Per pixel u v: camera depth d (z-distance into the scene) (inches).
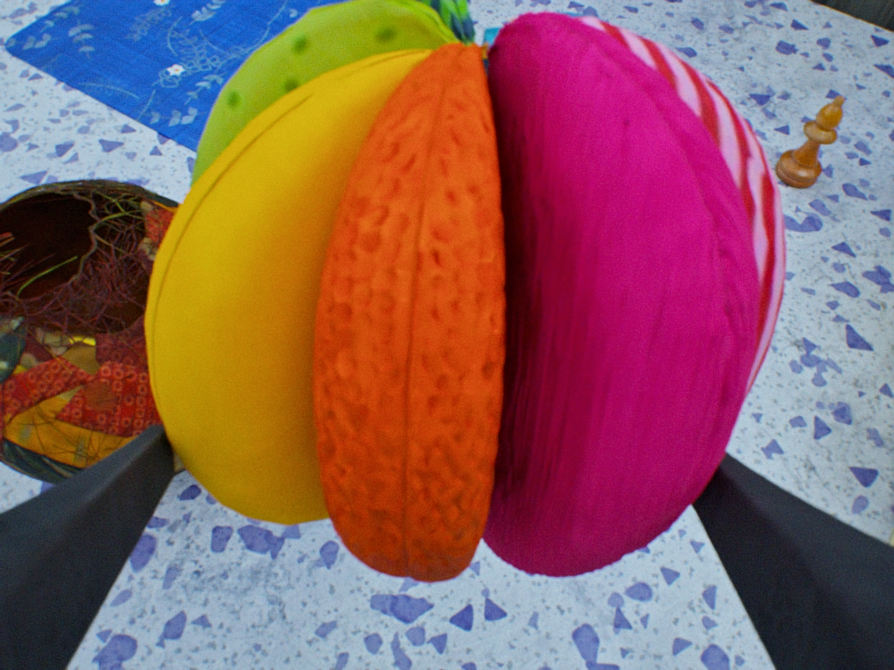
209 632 12.76
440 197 3.60
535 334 4.47
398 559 4.43
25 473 11.57
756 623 4.03
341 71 4.65
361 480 3.99
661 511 4.36
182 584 13.19
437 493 3.92
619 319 3.79
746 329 3.90
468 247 3.57
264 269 4.35
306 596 13.20
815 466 15.16
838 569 3.42
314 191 4.37
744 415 15.76
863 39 23.95
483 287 3.61
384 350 3.61
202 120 19.92
